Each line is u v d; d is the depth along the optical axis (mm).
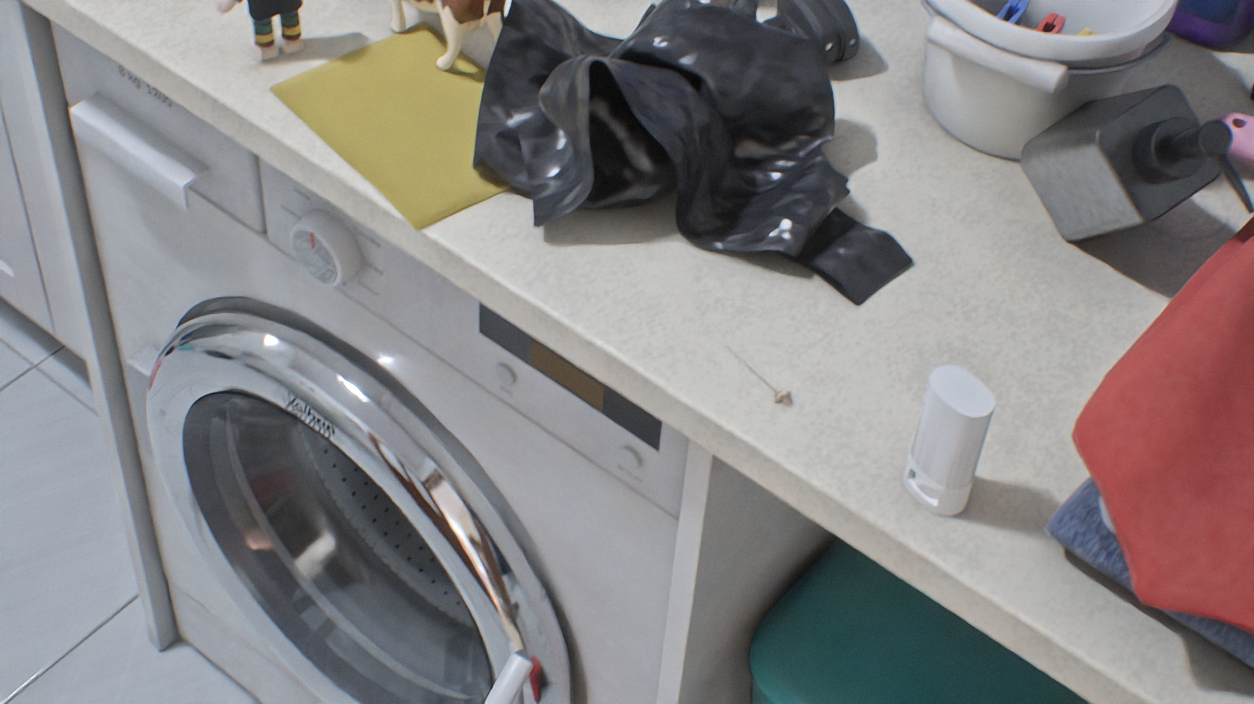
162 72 1228
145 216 1473
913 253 1143
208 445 1580
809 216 1120
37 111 1450
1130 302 1126
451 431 1350
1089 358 1094
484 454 1337
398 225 1147
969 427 958
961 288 1126
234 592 1667
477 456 1346
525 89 1193
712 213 1151
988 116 1180
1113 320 1115
